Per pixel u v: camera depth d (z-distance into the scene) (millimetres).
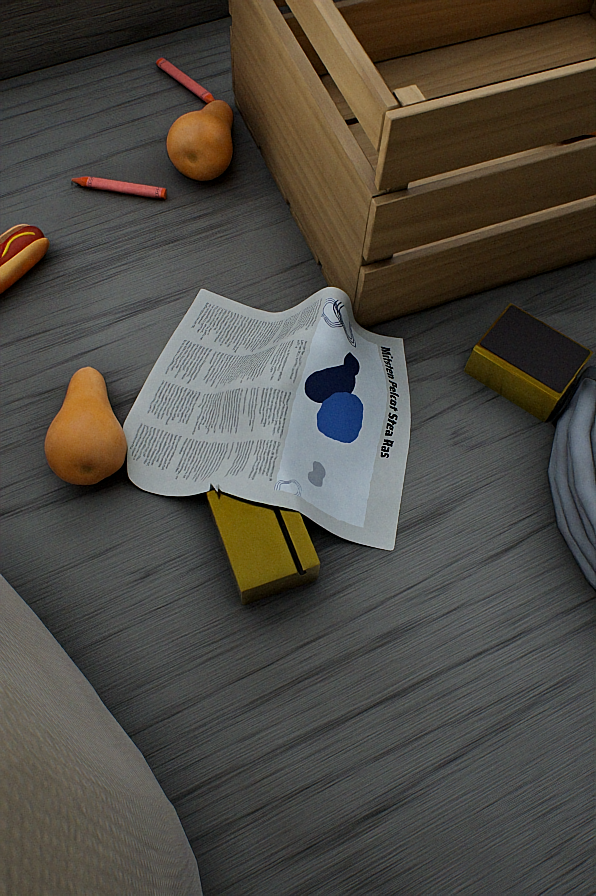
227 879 534
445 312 760
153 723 579
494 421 706
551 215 700
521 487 677
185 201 815
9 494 659
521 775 570
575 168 647
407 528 656
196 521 653
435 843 548
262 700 589
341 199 658
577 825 556
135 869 300
